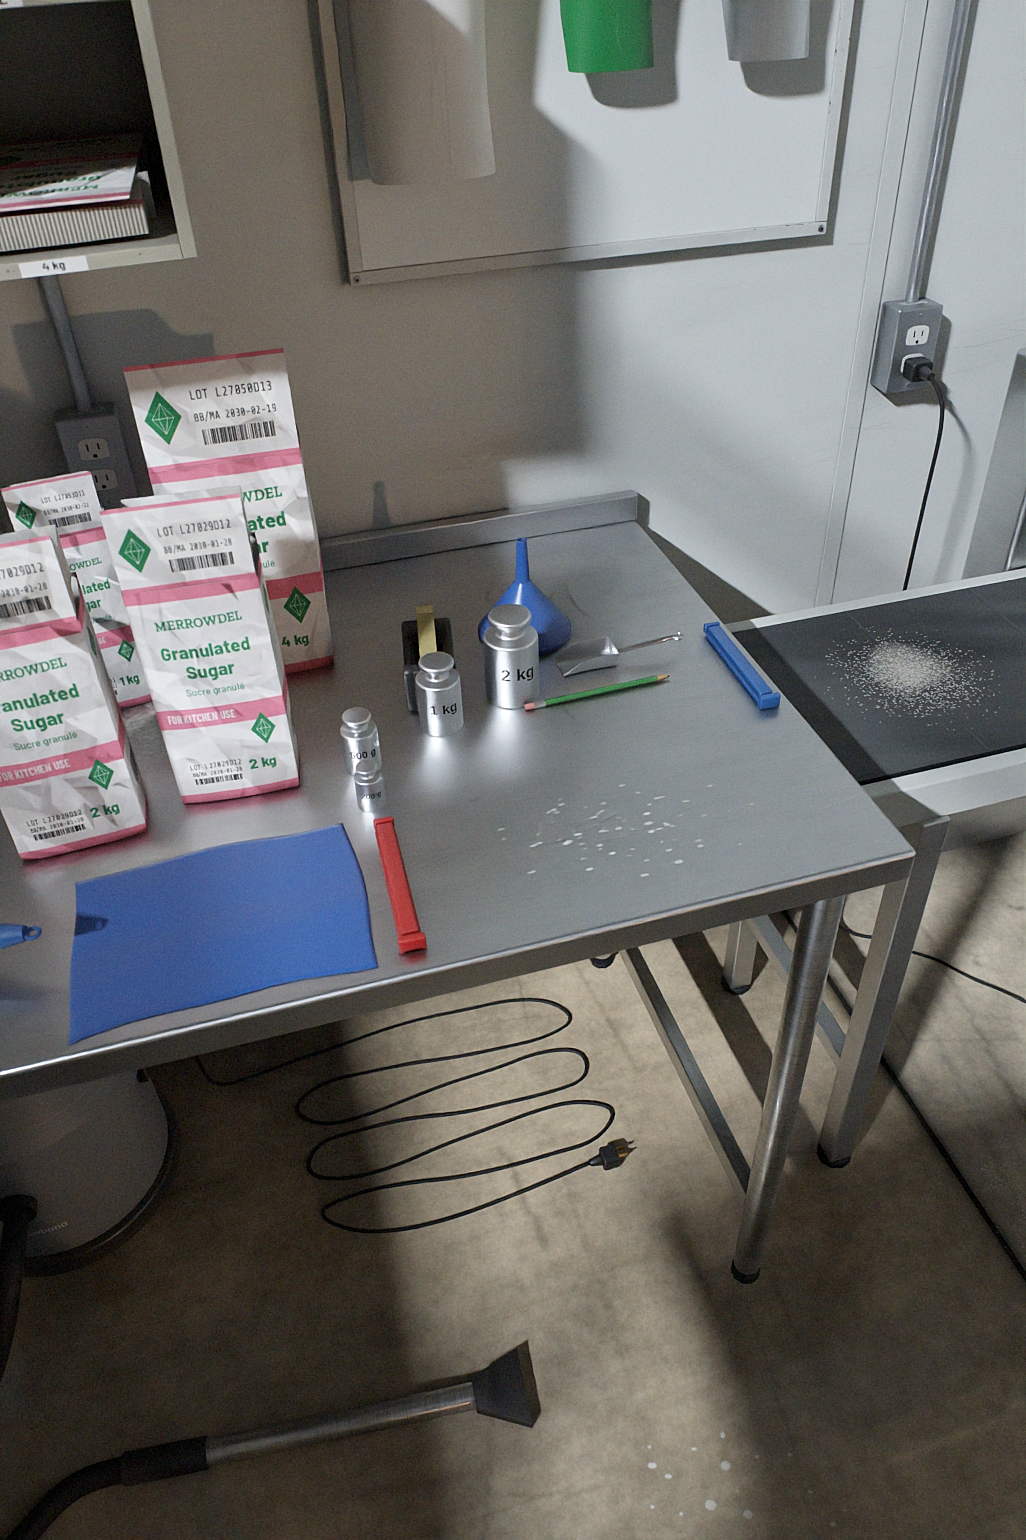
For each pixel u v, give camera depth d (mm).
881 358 1526
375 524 1486
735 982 2003
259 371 1070
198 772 1082
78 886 1018
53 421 1289
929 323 1487
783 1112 1324
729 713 1195
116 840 1069
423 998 944
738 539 1668
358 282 1270
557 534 1540
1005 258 1507
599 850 1033
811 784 1097
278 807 1099
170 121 794
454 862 1028
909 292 1478
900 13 1275
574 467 1518
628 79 1223
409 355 1361
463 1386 1470
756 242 1396
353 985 916
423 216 1251
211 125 1153
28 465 1311
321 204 1230
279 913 983
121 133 1069
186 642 991
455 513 1510
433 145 1145
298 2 1108
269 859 1038
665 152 1282
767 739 1157
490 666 1193
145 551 932
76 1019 895
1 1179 1434
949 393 1615
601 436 1501
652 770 1124
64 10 1026
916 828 1291
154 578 948
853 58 1292
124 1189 1597
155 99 783
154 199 983
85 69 1059
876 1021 1511
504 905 982
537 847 1040
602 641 1285
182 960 943
